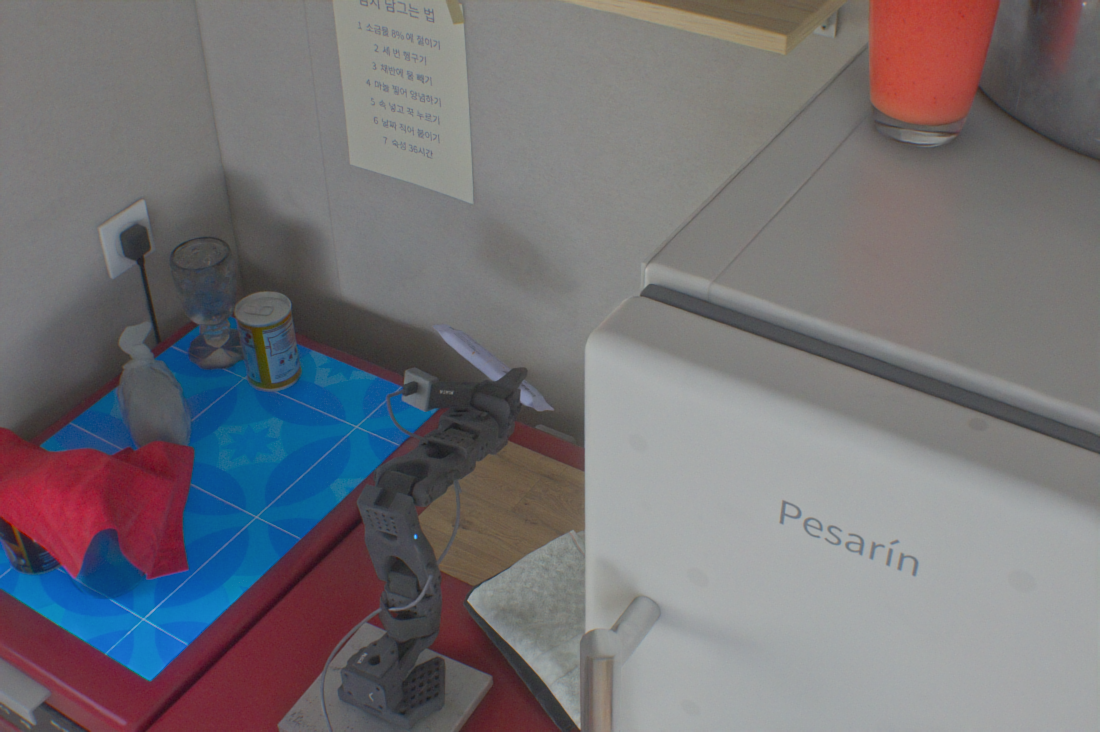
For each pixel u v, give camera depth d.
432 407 1.459
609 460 0.705
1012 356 0.642
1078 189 0.762
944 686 0.662
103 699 1.408
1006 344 0.650
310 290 2.022
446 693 1.395
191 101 1.875
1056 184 0.767
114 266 1.840
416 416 1.758
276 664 1.446
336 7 1.681
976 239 0.722
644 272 0.713
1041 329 0.659
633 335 0.666
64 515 1.423
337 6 1.679
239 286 2.099
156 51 1.786
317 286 2.008
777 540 0.670
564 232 1.683
